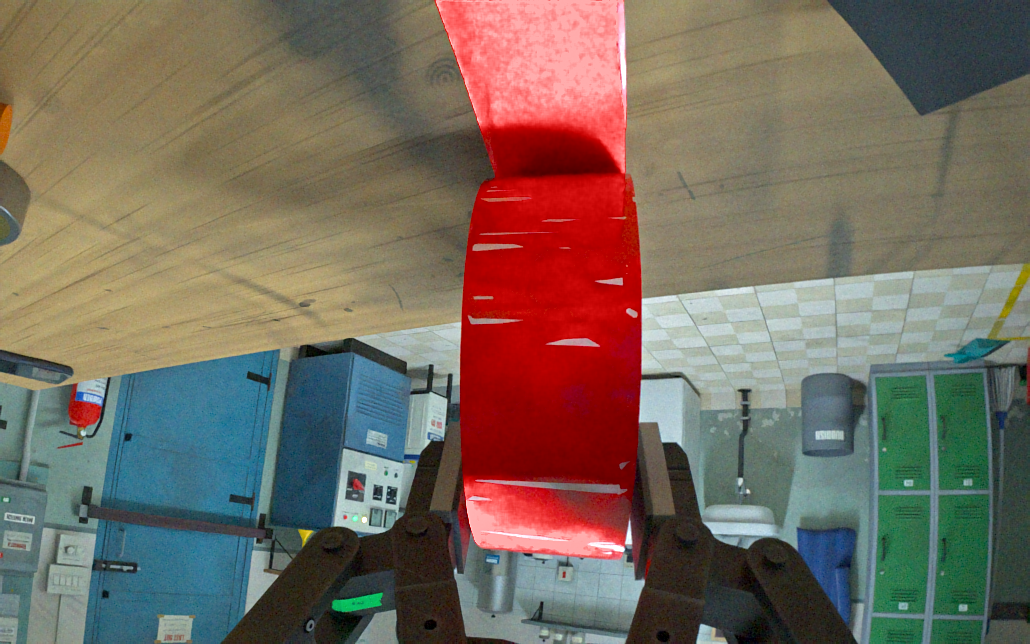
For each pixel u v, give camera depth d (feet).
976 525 6.495
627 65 0.413
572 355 0.422
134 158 0.649
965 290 5.241
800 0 0.300
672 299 7.510
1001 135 0.320
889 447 7.733
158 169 0.670
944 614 6.669
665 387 10.416
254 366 11.514
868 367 8.312
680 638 0.314
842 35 0.313
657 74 0.414
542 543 0.514
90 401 8.597
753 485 10.437
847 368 8.566
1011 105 0.286
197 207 0.754
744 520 9.487
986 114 0.310
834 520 9.243
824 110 0.391
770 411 10.451
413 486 0.520
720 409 11.148
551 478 0.453
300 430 11.469
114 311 1.221
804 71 0.360
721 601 0.375
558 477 0.450
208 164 0.651
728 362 9.427
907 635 6.939
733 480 10.728
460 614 0.367
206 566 10.606
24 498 7.873
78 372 1.882
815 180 0.481
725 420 11.050
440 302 0.973
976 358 6.736
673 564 0.375
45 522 8.588
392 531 0.460
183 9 0.422
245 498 11.250
